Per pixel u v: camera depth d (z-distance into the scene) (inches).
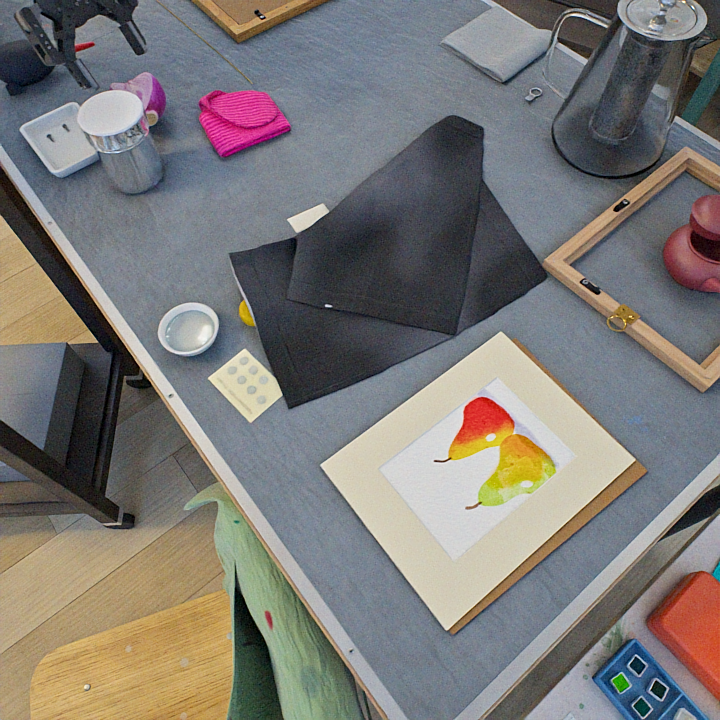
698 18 23.71
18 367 50.77
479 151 29.58
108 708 33.67
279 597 22.57
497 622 19.31
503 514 20.85
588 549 20.34
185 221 28.02
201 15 36.02
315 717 20.63
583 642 50.77
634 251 26.49
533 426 22.42
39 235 41.89
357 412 23.04
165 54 34.25
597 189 28.34
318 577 20.12
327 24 35.26
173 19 35.90
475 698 18.31
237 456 22.29
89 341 66.75
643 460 21.82
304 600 19.96
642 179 28.58
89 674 34.56
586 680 23.94
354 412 23.04
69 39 26.81
